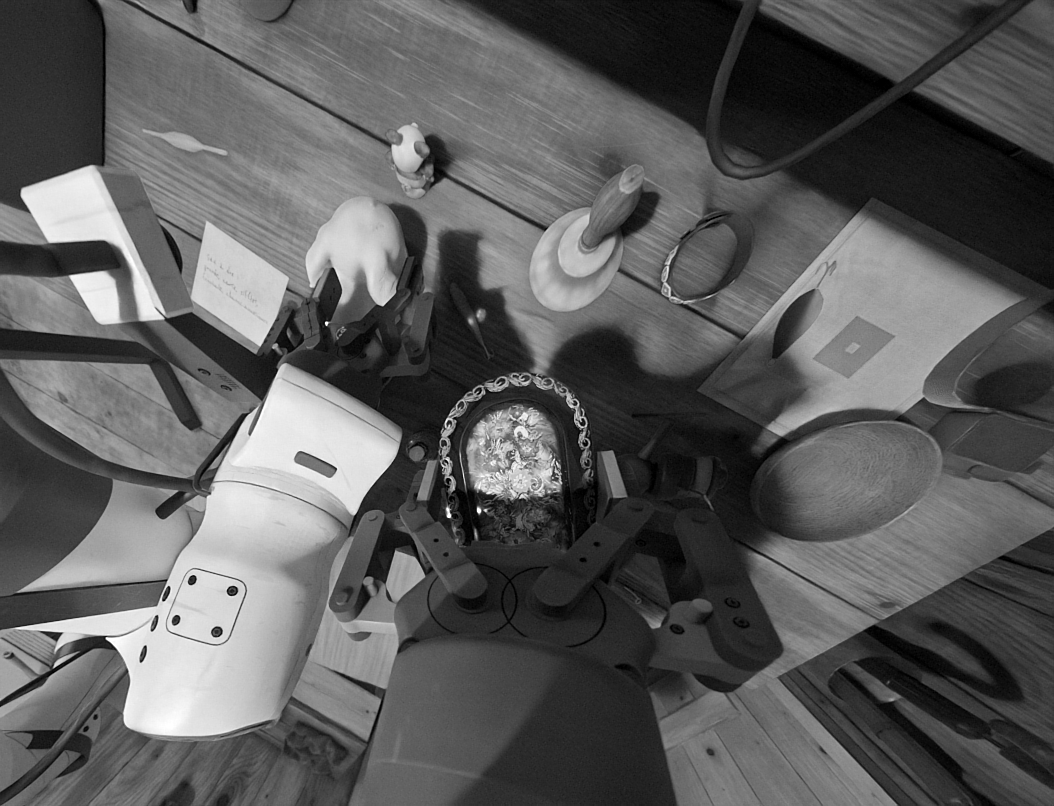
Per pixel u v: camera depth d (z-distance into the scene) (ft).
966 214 0.866
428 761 0.232
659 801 0.215
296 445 0.527
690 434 1.212
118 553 0.546
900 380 1.018
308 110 1.115
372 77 1.043
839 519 1.119
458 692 0.253
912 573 1.212
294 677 0.595
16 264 0.285
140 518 0.585
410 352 0.723
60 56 1.106
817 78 0.840
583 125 0.972
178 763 5.016
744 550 1.323
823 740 3.162
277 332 0.872
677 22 0.859
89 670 1.737
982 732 2.018
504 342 1.242
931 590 1.219
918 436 0.941
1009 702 2.434
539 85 0.962
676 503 1.317
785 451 1.033
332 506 0.629
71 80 1.152
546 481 0.525
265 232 1.295
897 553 1.199
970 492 1.083
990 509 1.087
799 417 1.113
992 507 1.084
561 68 0.939
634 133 0.953
